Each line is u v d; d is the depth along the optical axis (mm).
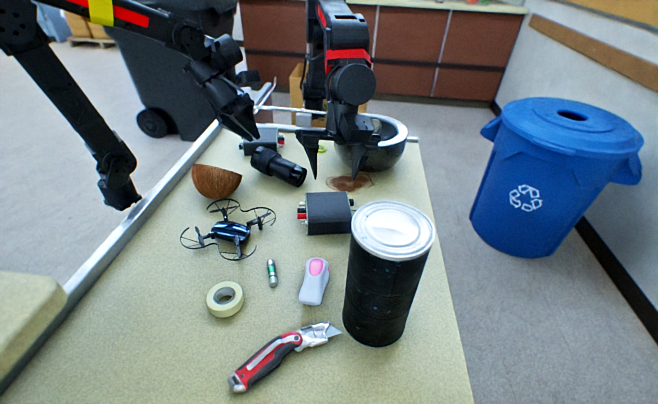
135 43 2147
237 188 766
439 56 3164
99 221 1882
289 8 3033
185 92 2351
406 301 418
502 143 1587
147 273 563
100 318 494
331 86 555
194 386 425
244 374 421
